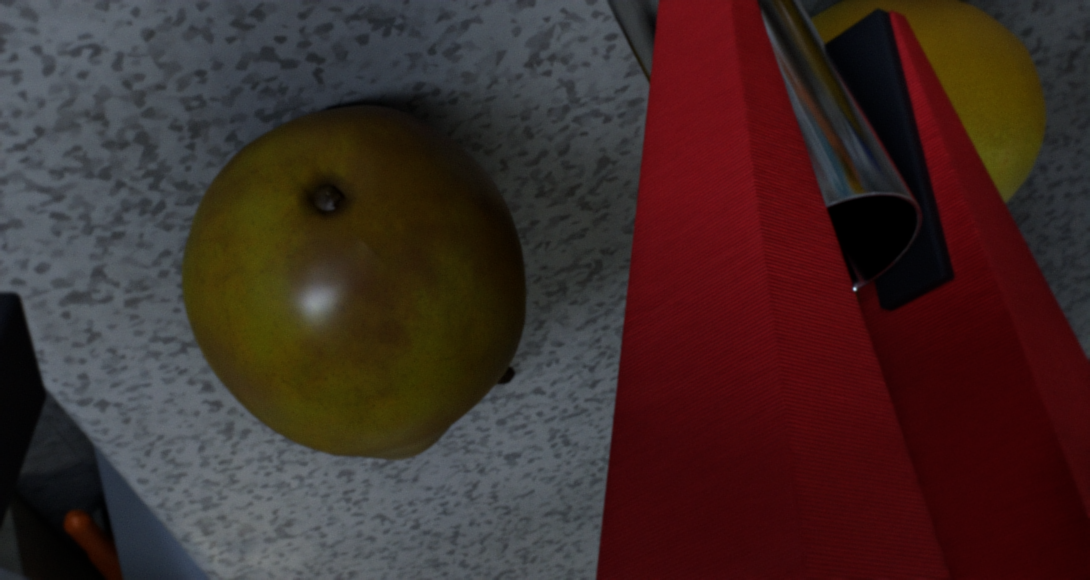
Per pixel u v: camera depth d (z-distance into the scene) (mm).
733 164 147
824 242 146
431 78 314
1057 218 447
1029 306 163
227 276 277
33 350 104
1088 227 458
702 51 158
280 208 276
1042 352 160
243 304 275
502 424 436
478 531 485
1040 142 326
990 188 171
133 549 703
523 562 514
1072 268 476
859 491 130
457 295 278
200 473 404
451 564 497
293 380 278
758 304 137
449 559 494
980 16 320
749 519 128
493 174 345
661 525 136
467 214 281
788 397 130
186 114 299
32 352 104
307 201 277
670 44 163
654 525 137
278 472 417
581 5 311
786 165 148
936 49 306
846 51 180
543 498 481
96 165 302
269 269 273
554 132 341
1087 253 471
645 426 143
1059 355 162
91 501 2208
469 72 316
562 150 347
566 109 336
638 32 174
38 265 320
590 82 331
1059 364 161
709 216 147
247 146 291
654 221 154
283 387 280
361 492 440
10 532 2112
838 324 140
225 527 431
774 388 131
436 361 279
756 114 150
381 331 274
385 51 303
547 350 412
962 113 306
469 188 285
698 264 146
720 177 148
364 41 299
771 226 142
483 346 286
